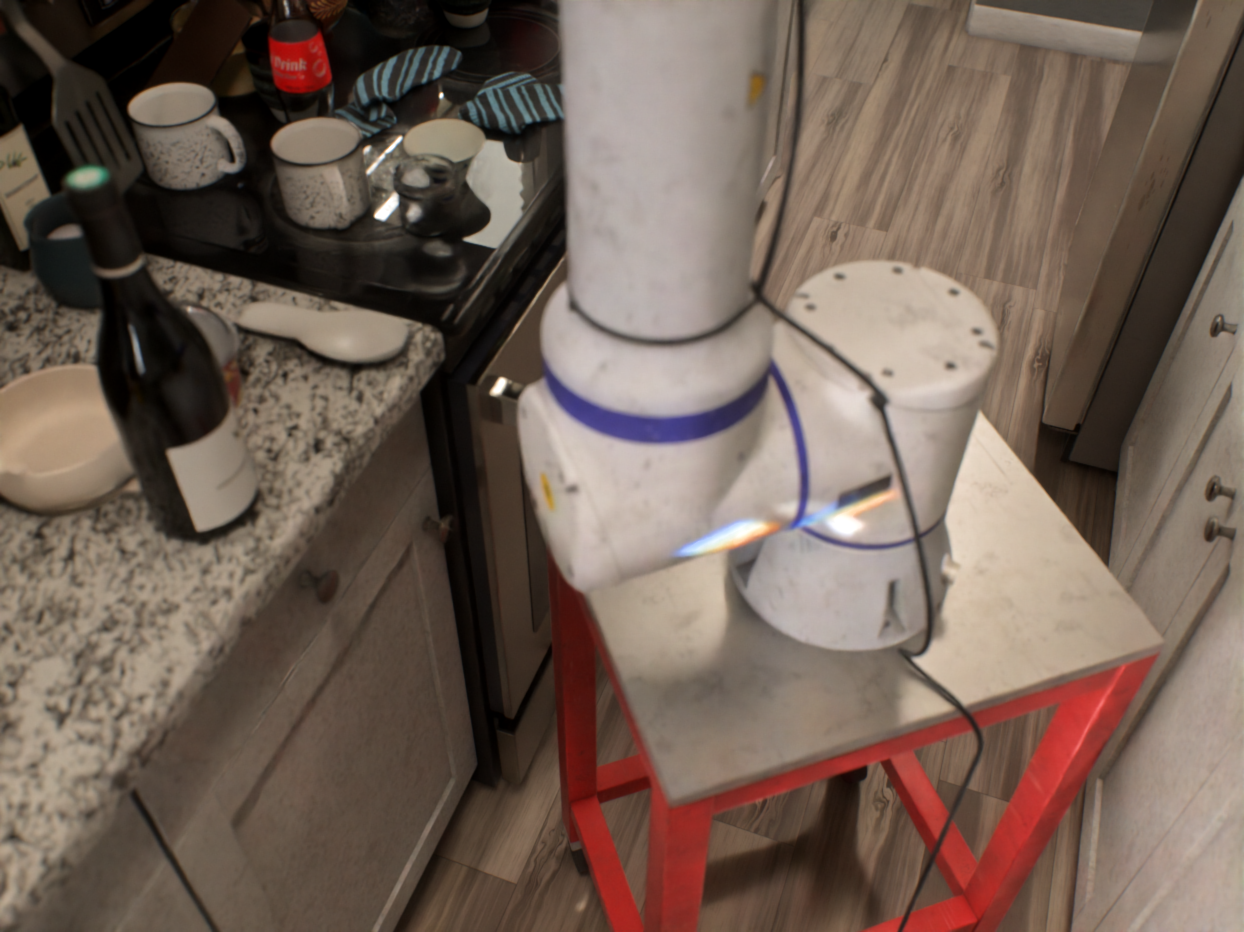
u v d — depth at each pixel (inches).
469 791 69.17
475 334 45.93
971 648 39.95
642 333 28.50
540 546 57.98
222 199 48.00
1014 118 123.35
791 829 67.76
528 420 34.02
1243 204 65.24
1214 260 69.15
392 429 40.81
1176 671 54.18
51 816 29.27
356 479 39.16
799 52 25.02
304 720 43.75
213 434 32.97
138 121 46.21
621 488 31.35
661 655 39.61
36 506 35.34
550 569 47.87
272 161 50.01
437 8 60.11
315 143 47.15
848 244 107.46
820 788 69.58
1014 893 54.55
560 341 30.09
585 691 53.09
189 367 31.41
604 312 28.57
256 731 39.75
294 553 36.38
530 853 66.56
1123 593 41.66
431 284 44.26
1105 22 130.66
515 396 46.05
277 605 38.85
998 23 134.30
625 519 31.67
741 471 32.32
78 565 34.79
